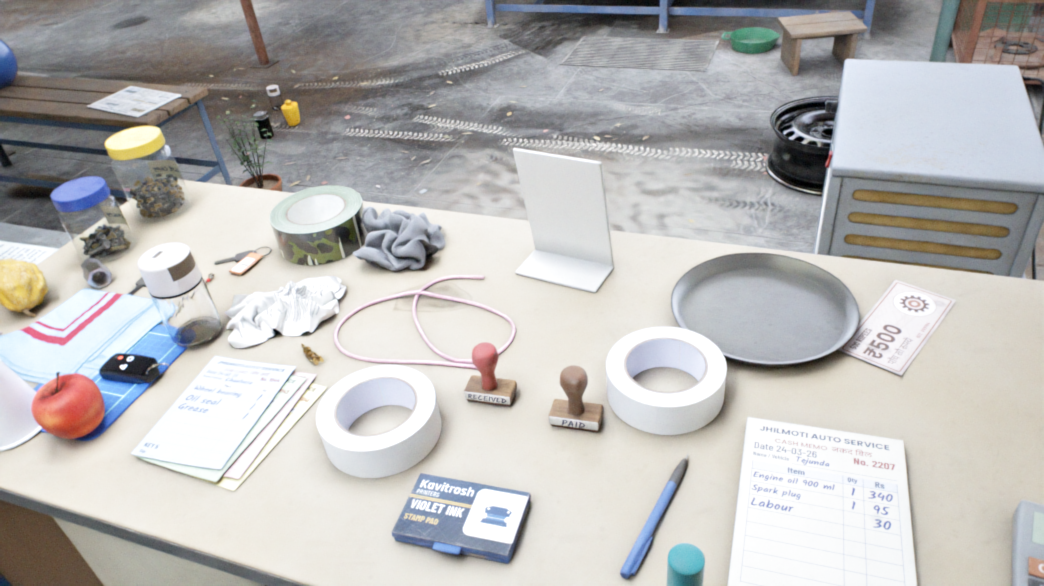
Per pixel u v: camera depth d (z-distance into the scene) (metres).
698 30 4.192
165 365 0.874
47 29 5.407
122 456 0.770
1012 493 0.642
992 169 1.282
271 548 0.666
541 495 0.684
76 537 0.830
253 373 0.843
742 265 0.922
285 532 0.678
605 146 3.192
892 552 0.597
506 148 3.261
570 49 4.139
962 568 0.593
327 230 0.990
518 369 0.819
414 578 0.629
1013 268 1.335
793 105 2.923
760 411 0.740
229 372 0.847
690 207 2.751
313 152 3.403
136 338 0.916
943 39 3.088
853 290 0.873
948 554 0.603
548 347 0.843
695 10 4.123
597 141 3.233
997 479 0.654
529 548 0.642
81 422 0.770
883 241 1.397
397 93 3.864
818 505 0.637
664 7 4.131
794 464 0.672
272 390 0.816
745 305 0.866
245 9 4.181
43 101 2.928
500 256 0.993
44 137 3.827
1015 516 0.612
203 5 5.538
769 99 3.410
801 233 2.558
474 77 3.942
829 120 2.857
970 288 0.857
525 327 0.874
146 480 0.741
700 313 0.862
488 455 0.727
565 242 0.954
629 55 3.976
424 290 0.949
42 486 0.747
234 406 0.803
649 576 0.611
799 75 3.588
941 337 0.799
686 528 0.644
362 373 0.779
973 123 1.416
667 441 0.721
